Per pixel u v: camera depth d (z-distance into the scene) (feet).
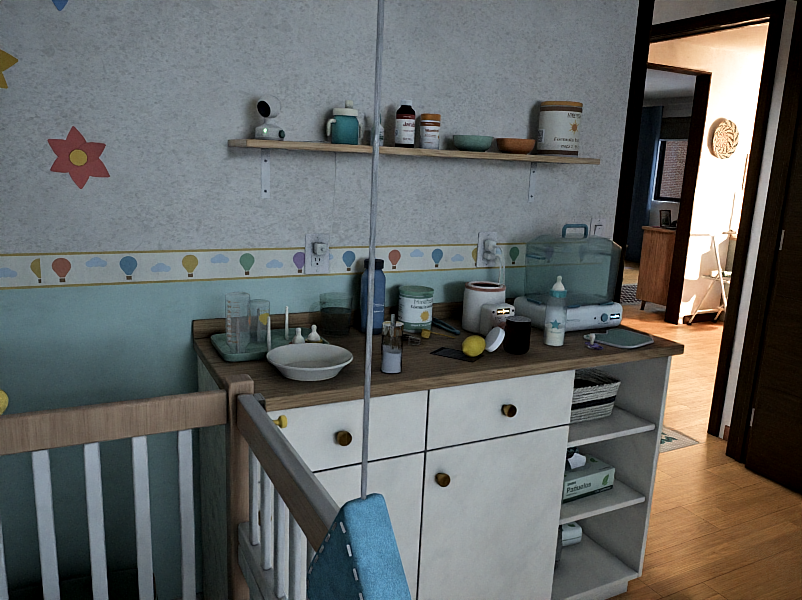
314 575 0.716
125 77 5.025
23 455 5.247
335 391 4.529
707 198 18.807
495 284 6.345
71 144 4.940
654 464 6.463
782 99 9.270
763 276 9.661
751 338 9.890
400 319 6.177
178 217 5.420
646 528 6.618
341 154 5.962
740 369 10.083
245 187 5.624
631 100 7.379
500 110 6.648
